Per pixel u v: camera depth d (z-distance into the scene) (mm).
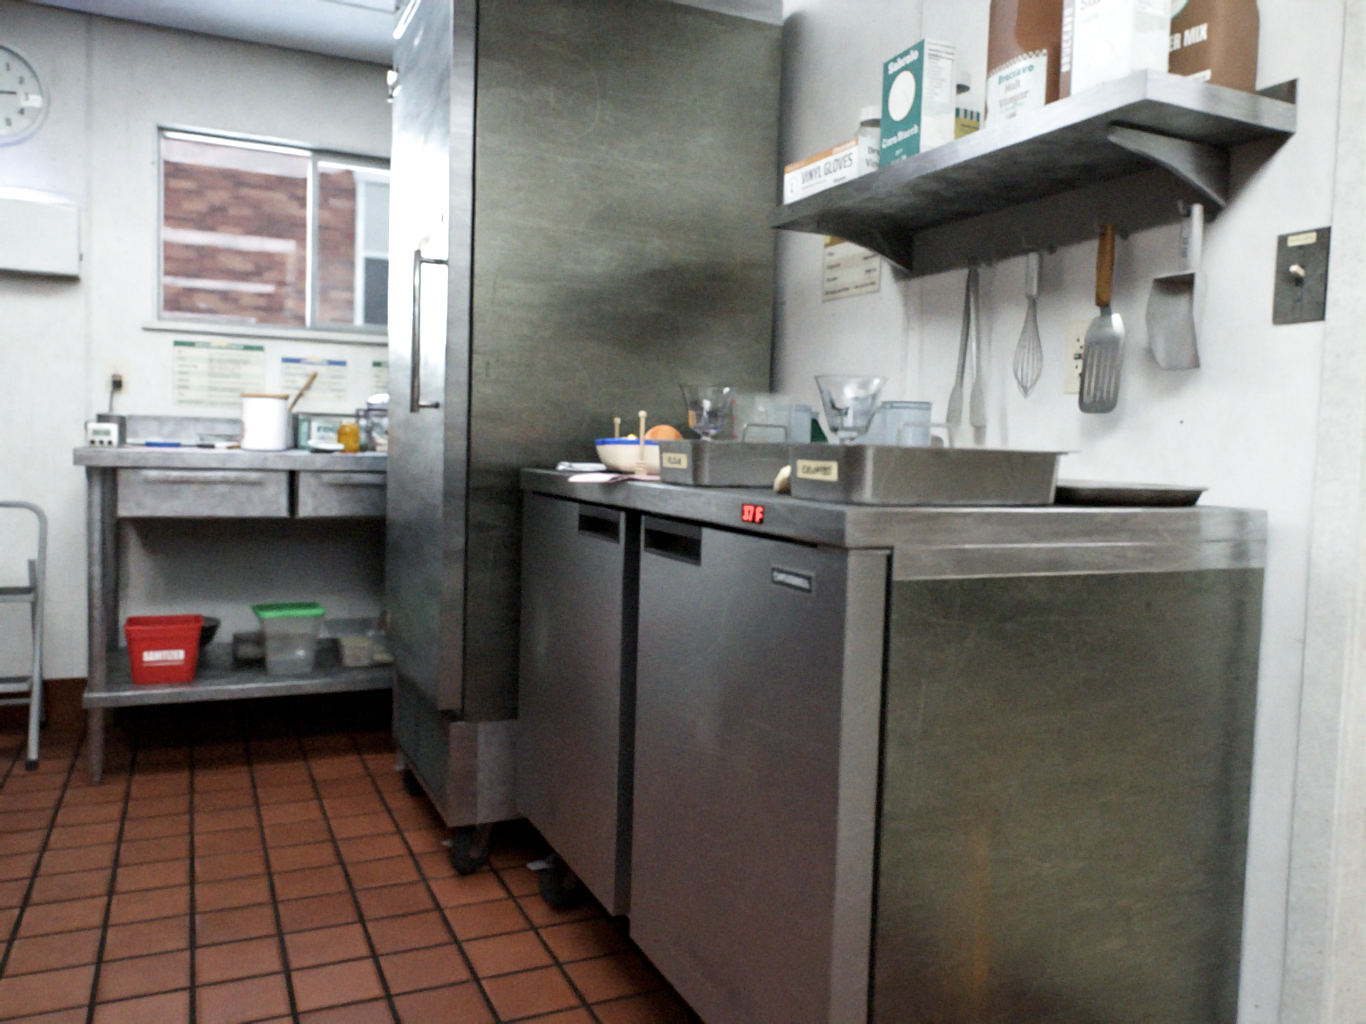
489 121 2189
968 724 1179
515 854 2445
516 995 1826
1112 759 1277
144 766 2994
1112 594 1259
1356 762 1298
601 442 1852
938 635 1153
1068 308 1710
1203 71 1351
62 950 1932
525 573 2158
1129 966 1312
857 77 2256
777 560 1233
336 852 2427
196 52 3430
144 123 3380
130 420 3373
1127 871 1300
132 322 3402
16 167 3242
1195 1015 1370
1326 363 1309
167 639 2914
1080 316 1687
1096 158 1518
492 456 2237
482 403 2220
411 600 2503
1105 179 1631
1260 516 1362
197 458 2836
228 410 3538
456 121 2164
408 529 2542
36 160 3263
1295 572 1357
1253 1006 1407
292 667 3187
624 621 1685
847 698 1112
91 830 2509
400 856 2416
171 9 3222
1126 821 1294
